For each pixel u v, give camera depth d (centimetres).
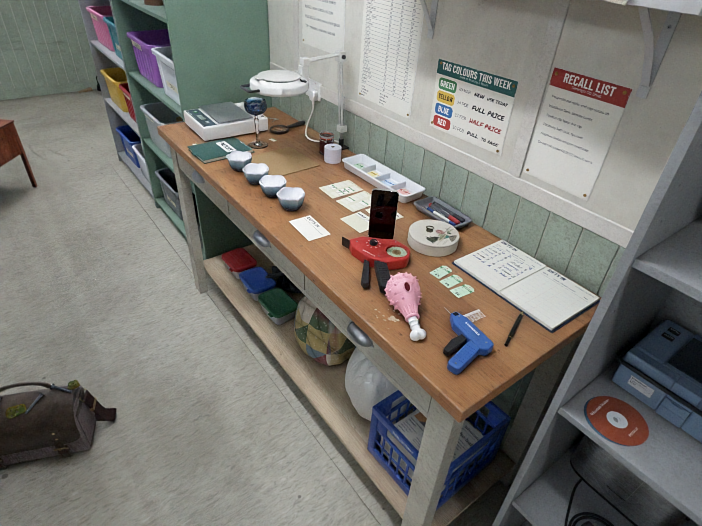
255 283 225.6
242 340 226.4
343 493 168.5
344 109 190.3
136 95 278.0
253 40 215.8
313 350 189.7
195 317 237.3
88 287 251.4
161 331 228.1
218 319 237.1
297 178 170.5
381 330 109.1
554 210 128.0
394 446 149.5
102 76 340.9
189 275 264.4
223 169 173.1
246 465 175.0
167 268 268.5
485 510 166.3
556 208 127.3
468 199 152.1
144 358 213.9
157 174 299.3
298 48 202.6
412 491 126.4
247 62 219.2
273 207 152.5
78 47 493.7
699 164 71.7
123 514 158.5
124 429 184.3
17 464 170.5
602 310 82.9
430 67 147.7
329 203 156.7
